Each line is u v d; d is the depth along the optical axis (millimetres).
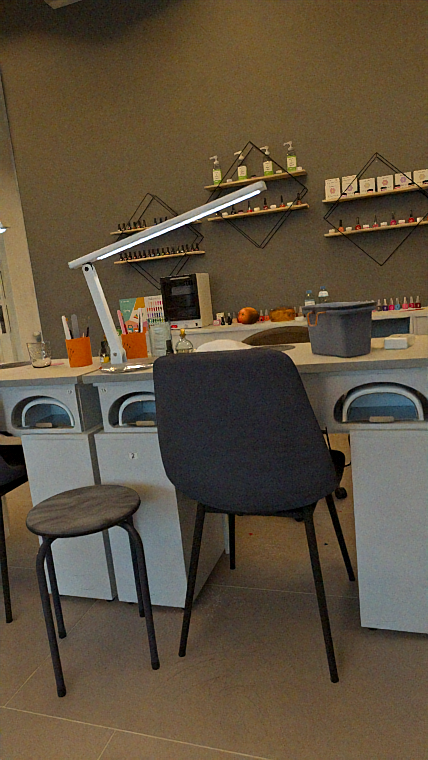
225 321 3966
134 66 3794
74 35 3887
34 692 1385
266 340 2553
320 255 3654
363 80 3356
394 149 3379
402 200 3424
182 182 3855
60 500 1484
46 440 1688
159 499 1600
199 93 3690
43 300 4430
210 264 3913
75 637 1596
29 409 1743
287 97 3516
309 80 3454
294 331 2506
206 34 3597
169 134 3814
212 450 1265
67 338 1809
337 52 3370
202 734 1199
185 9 3607
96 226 4141
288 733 1177
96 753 1178
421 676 1302
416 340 1589
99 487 1556
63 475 1695
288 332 2521
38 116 4107
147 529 1635
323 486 1287
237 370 1165
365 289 3606
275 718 1222
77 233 4205
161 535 1624
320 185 3562
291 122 3540
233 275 3876
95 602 1773
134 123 3879
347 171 3492
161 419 1330
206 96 3679
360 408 1513
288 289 3770
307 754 1120
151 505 1613
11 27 4029
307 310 1475
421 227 3421
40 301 4441
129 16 3734
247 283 3855
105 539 1711
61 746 1206
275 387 1169
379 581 1432
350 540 2008
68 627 1650
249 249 3800
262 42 3496
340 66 3381
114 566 1705
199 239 3901
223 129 3688
